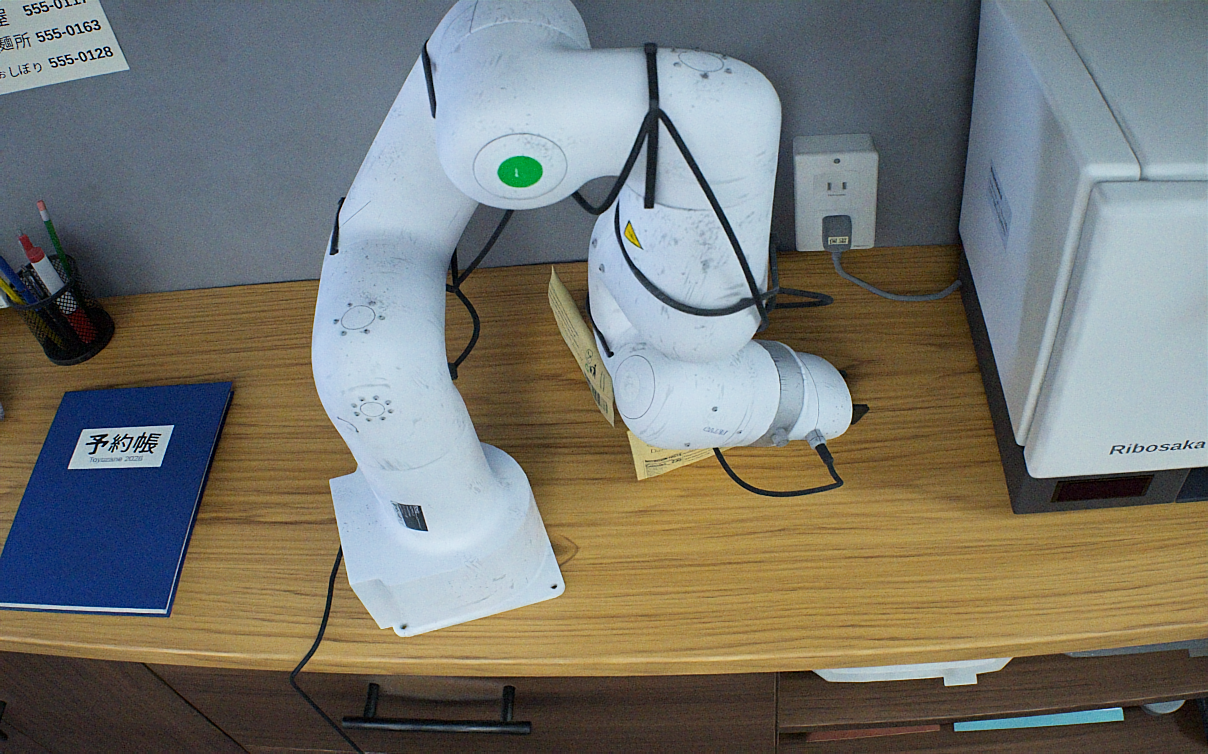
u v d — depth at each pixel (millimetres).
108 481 916
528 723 819
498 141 497
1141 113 587
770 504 844
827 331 963
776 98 526
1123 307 593
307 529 877
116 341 1070
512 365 979
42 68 881
